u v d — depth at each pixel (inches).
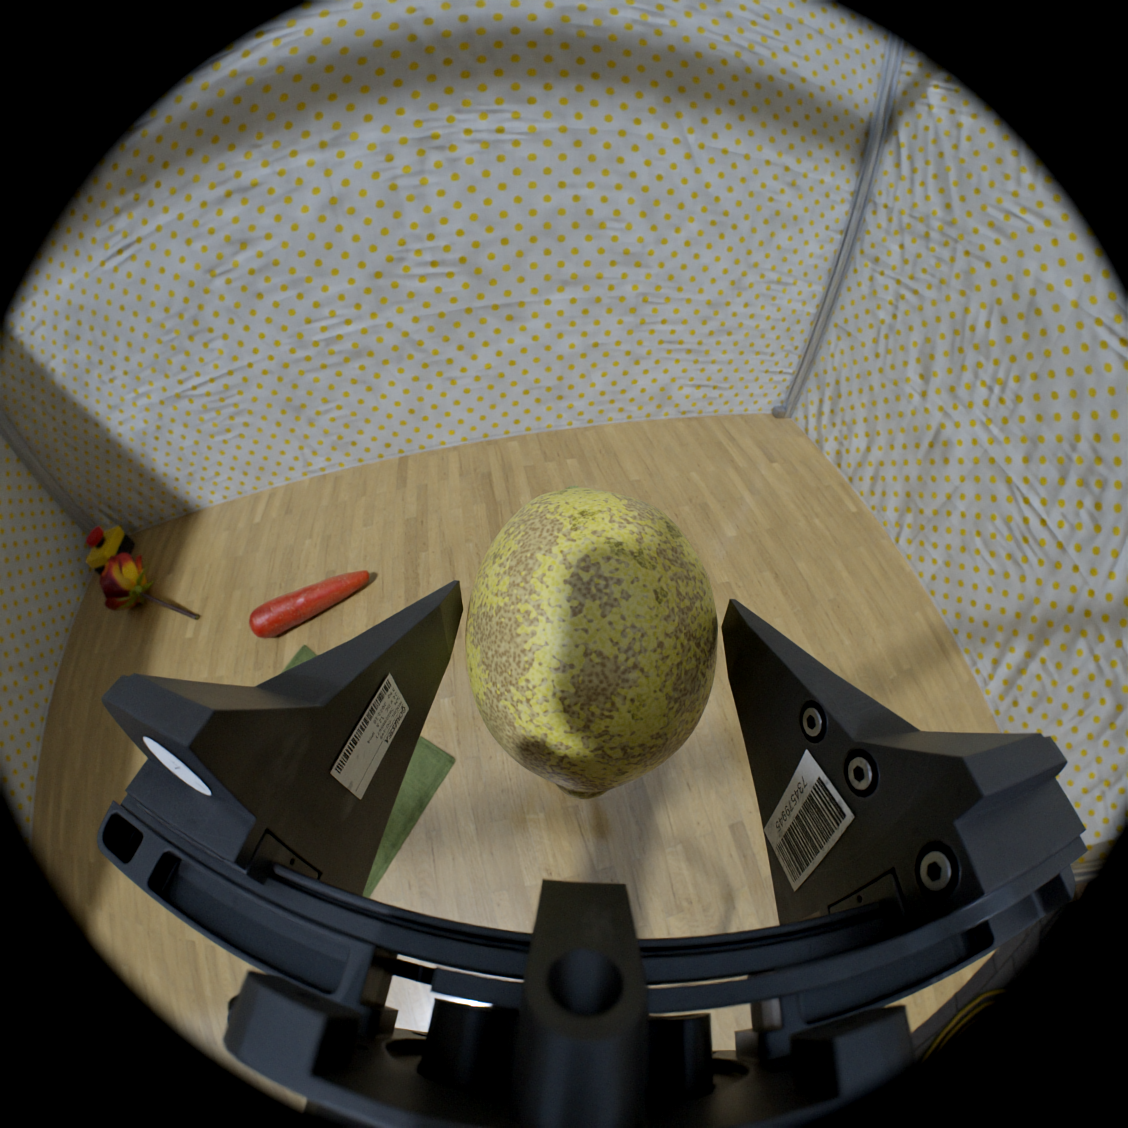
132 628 14.59
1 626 7.91
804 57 7.21
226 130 6.17
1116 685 6.08
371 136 9.02
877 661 15.16
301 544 18.49
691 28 6.76
